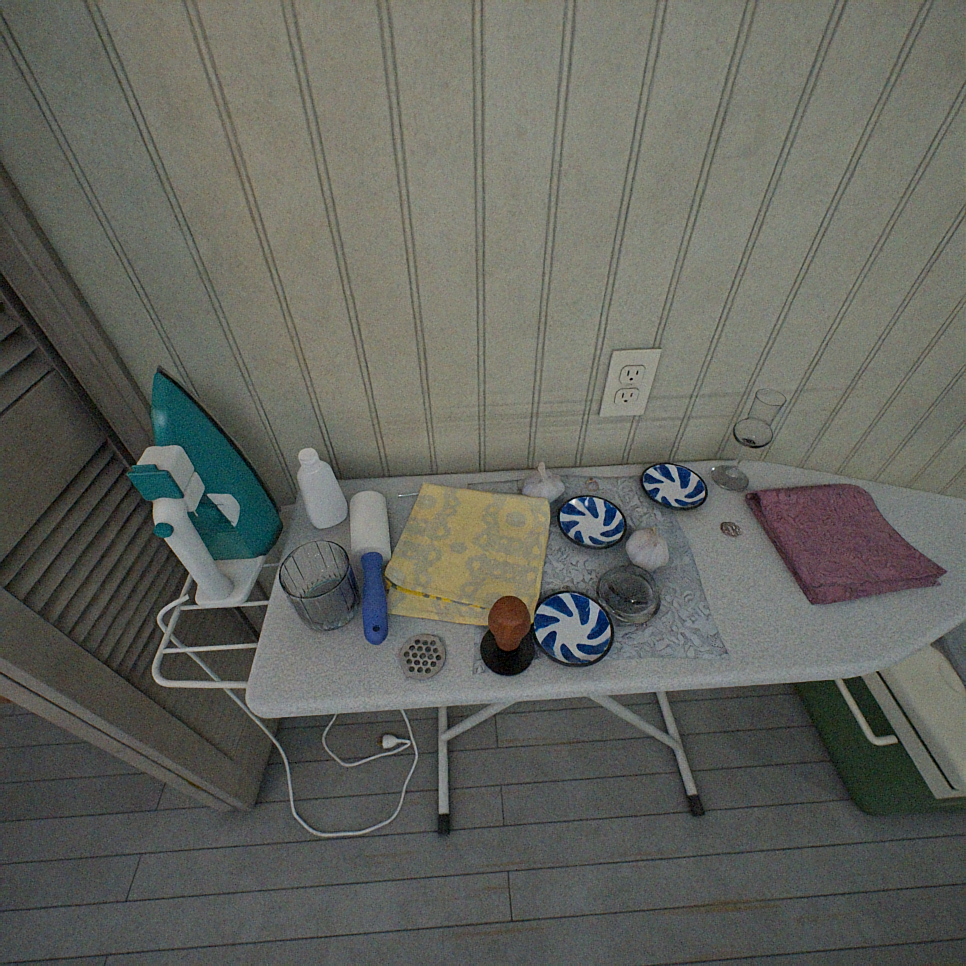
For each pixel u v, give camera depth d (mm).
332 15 422
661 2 429
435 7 423
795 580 645
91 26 418
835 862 1116
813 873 1103
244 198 518
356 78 453
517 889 1090
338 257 566
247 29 425
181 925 1055
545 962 1009
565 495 755
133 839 1162
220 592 632
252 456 776
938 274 628
